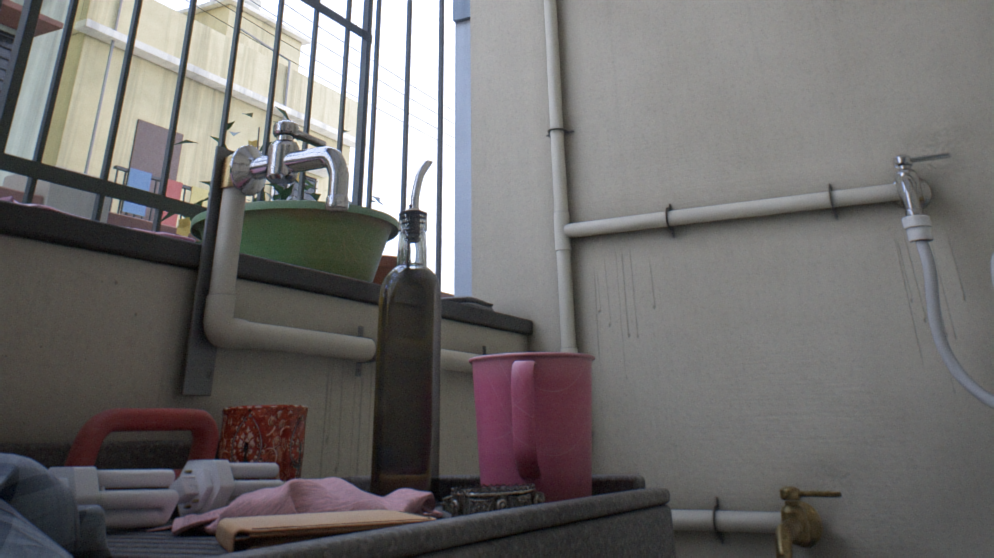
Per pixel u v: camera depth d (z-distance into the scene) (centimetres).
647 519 71.7
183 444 85.7
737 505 136.3
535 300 164.4
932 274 126.5
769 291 146.1
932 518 124.8
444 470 128.9
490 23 195.2
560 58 182.9
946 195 139.8
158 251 90.1
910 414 130.7
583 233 162.2
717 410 142.7
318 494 60.2
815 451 134.3
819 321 141.0
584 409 74.5
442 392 132.9
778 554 115.2
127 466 79.8
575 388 74.2
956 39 148.4
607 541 64.0
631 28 177.9
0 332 75.3
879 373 134.5
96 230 84.3
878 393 133.5
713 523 133.4
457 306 140.0
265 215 128.1
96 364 82.6
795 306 143.4
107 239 85.1
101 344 83.5
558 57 180.8
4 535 39.5
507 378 73.7
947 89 145.9
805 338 140.9
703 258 153.1
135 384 85.8
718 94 163.7
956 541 122.6
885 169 145.4
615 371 152.5
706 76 166.2
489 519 50.9
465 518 49.5
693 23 171.9
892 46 152.7
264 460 84.4
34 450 72.7
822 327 140.4
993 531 121.3
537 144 177.3
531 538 54.5
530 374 70.1
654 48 173.7
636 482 77.5
